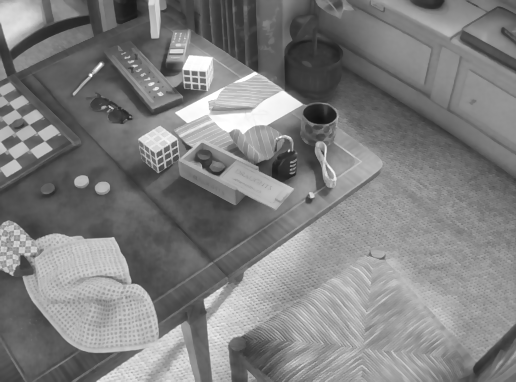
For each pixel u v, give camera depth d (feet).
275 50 7.526
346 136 4.141
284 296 5.988
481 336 5.610
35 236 3.478
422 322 4.076
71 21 6.238
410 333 4.013
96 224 3.556
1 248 3.290
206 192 3.752
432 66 7.488
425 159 7.419
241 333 5.681
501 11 7.087
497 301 5.901
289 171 3.793
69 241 3.375
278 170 3.711
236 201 3.658
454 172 7.259
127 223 3.565
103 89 4.513
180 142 4.080
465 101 7.298
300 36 7.077
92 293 2.992
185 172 3.791
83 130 4.169
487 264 6.248
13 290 3.193
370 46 8.178
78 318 3.055
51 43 9.347
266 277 6.153
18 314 3.081
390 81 8.187
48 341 2.973
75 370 2.862
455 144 7.630
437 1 7.279
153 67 4.617
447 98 7.506
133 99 4.420
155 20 4.881
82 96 4.453
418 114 8.053
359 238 6.521
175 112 4.309
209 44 4.956
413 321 4.077
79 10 8.781
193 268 3.340
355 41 8.365
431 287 6.051
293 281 6.119
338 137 4.132
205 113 4.298
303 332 4.025
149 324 3.016
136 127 4.190
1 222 3.550
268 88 4.494
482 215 6.755
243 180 3.651
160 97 4.342
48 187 3.731
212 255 3.406
